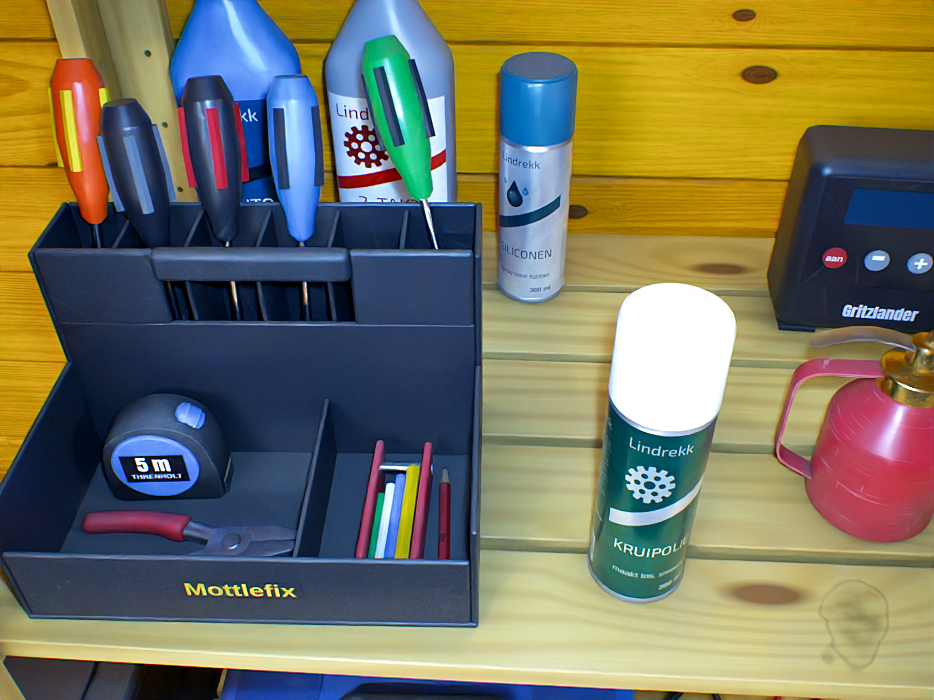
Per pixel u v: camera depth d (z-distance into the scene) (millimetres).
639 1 737
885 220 641
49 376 1050
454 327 548
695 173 832
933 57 750
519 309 747
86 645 516
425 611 511
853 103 780
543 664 503
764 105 786
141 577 499
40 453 535
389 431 606
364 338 556
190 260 513
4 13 777
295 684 875
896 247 654
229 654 511
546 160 671
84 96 519
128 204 535
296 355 566
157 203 538
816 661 501
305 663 512
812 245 662
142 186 525
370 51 525
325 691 871
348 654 509
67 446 569
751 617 523
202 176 530
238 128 535
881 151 632
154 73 761
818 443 571
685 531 502
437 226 568
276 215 566
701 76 774
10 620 529
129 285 533
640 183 843
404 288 528
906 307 686
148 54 755
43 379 1054
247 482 603
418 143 535
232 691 872
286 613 516
